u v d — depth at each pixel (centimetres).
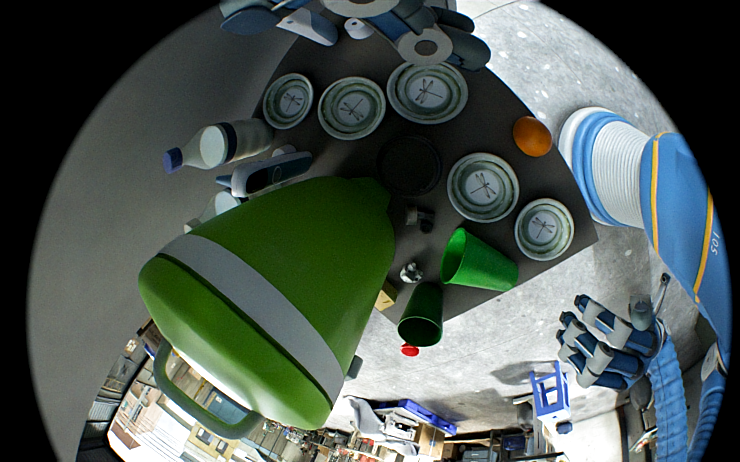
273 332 9.7
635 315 9.6
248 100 19.7
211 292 8.1
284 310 10.5
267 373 9.2
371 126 19.8
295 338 10.7
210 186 31.7
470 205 24.5
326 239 14.8
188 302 7.2
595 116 22.3
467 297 36.8
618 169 24.9
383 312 46.6
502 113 14.6
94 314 13.8
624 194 28.2
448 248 30.8
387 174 17.1
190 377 867.2
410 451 251.7
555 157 15.5
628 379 12.9
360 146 23.5
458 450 329.3
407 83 14.7
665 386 10.2
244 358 8.4
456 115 15.8
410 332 36.5
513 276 25.9
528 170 18.6
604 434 151.9
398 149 15.1
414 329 37.1
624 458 95.9
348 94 17.2
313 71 14.9
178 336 8.4
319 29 6.8
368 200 22.3
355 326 17.0
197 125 15.6
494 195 22.4
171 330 8.4
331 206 17.1
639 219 27.2
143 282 7.2
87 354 12.5
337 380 14.6
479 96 13.9
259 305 9.5
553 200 18.2
